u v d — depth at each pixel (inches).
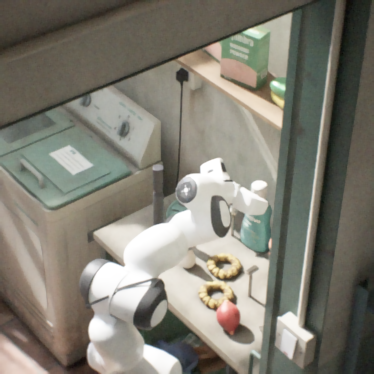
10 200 133.35
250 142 121.06
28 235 132.82
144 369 97.65
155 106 135.81
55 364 146.23
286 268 79.89
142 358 98.15
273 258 80.84
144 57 50.93
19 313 150.32
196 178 100.14
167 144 137.23
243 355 108.38
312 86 68.44
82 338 141.87
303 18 66.75
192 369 131.07
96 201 128.74
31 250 134.13
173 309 114.55
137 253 89.47
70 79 48.42
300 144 72.07
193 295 115.58
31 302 142.60
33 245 132.79
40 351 148.11
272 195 121.73
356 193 71.88
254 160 121.88
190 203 99.73
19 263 139.95
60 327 138.01
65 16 46.23
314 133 70.28
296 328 80.49
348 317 81.30
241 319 112.64
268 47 107.36
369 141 69.37
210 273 118.54
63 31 45.99
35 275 136.67
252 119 118.86
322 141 68.96
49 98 48.17
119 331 89.73
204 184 100.25
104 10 47.58
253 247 121.35
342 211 71.90
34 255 133.96
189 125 130.73
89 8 46.91
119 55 49.72
